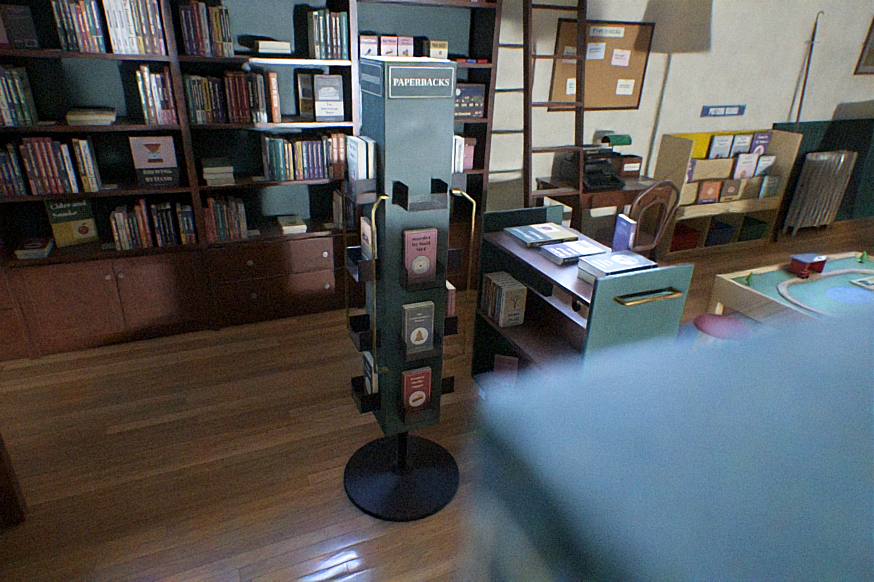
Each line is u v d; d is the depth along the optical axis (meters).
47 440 2.428
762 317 2.985
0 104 2.527
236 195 3.348
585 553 0.087
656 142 4.535
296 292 3.427
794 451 0.103
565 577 0.088
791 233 5.530
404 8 3.309
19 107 2.551
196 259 3.101
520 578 0.099
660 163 4.578
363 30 3.265
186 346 3.168
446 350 3.232
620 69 4.098
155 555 1.925
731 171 4.861
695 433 0.106
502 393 0.115
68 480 2.223
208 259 3.130
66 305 2.936
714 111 4.640
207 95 2.829
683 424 0.108
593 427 0.106
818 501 0.092
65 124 2.678
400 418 1.981
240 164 3.287
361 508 2.124
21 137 2.821
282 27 3.089
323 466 2.336
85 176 2.766
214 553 1.938
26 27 2.543
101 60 2.825
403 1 3.017
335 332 3.378
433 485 2.219
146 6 2.588
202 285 3.174
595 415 0.110
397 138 1.594
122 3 2.554
